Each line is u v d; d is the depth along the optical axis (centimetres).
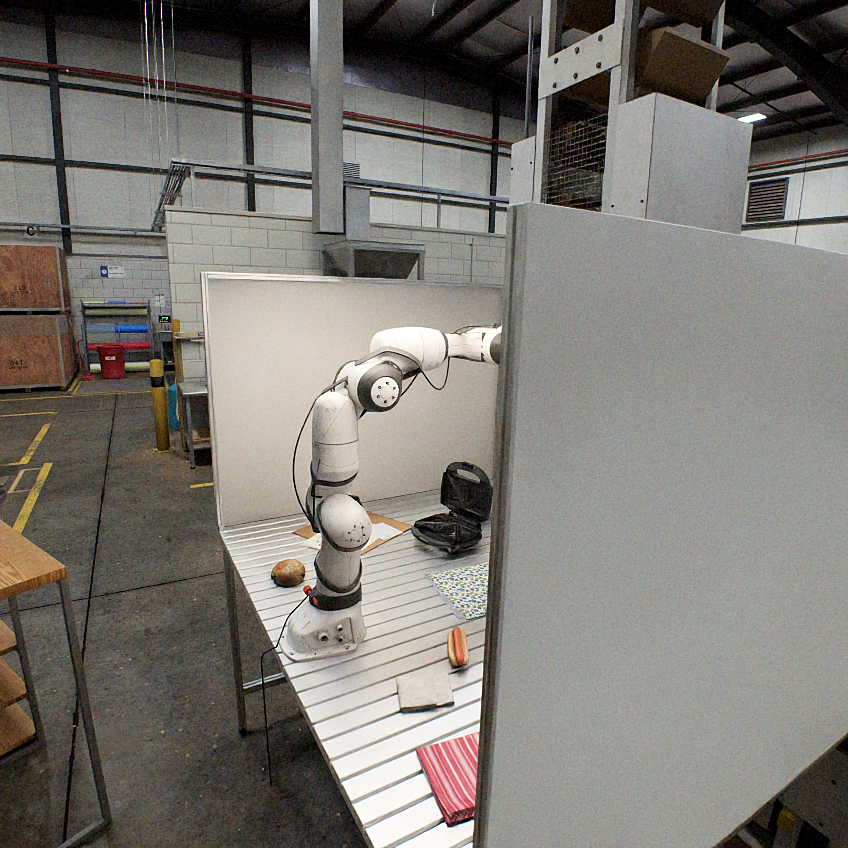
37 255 1028.0
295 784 198.8
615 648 57.7
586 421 48.0
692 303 52.2
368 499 234.0
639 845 71.2
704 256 51.7
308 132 1341.2
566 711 55.7
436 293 229.8
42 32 1049.4
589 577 52.8
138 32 1128.0
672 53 199.8
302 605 139.0
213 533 411.2
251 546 189.1
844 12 1046.4
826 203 1577.3
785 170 1656.1
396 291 220.4
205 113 1224.6
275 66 1272.1
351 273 576.1
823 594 84.6
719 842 87.3
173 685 248.2
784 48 1139.5
